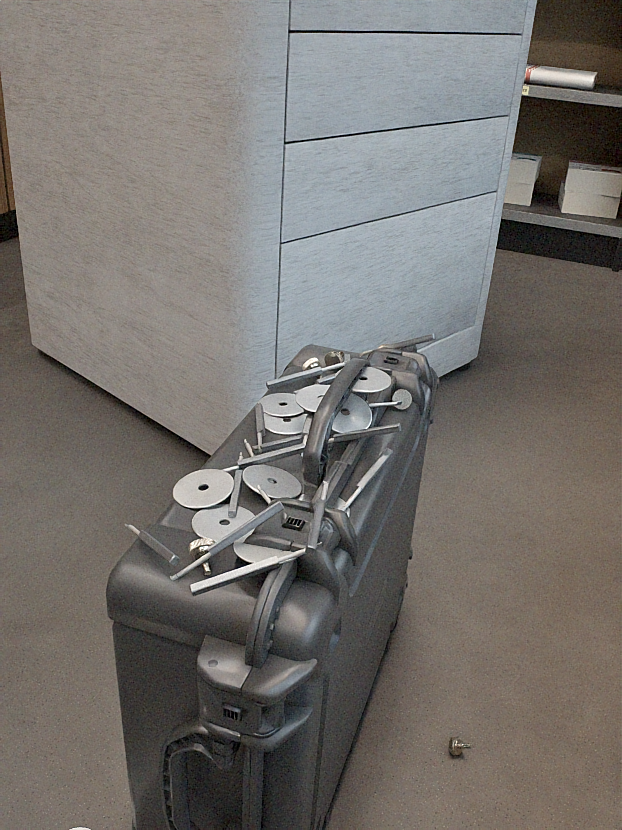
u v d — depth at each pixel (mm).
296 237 1174
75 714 893
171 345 1313
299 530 564
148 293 1311
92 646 986
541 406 1628
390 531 759
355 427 709
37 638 992
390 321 1445
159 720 605
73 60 1244
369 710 923
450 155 1385
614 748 891
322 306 1282
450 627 1052
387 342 1464
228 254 1138
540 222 2513
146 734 619
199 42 1034
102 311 1434
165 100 1120
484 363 1799
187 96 1085
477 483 1362
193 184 1138
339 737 718
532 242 2551
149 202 1226
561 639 1042
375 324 1413
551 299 2203
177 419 1376
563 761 872
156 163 1182
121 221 1297
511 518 1277
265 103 1034
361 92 1156
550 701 948
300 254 1195
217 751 555
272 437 727
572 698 954
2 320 1864
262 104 1033
